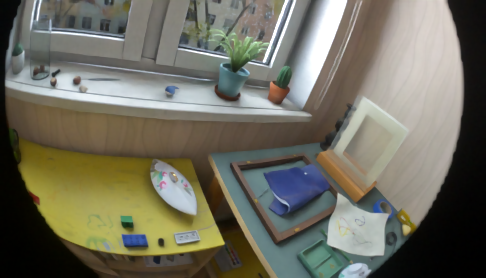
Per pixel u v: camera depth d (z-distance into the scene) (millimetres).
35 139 388
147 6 565
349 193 554
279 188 523
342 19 701
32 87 325
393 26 643
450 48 350
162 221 416
